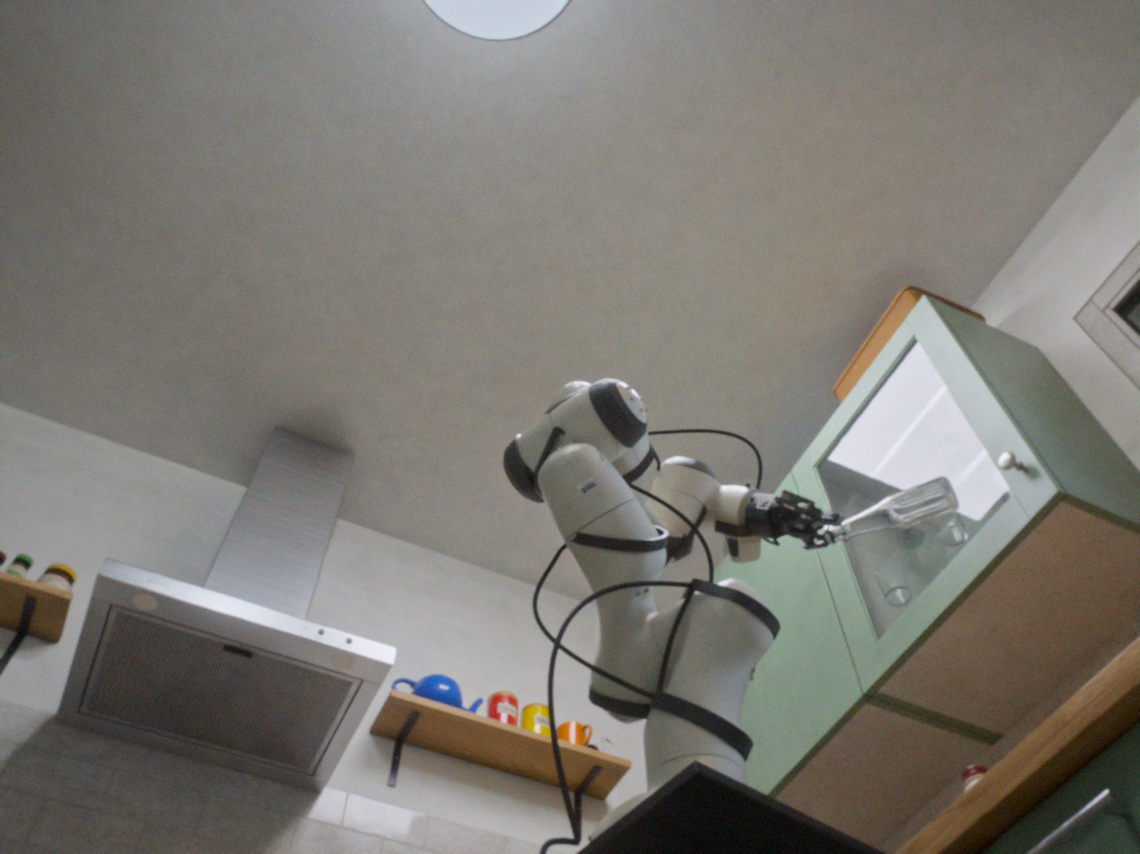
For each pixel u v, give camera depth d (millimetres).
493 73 2251
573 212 2439
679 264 2520
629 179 2393
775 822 846
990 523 1722
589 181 2395
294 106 2288
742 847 866
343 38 2205
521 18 2127
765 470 2891
